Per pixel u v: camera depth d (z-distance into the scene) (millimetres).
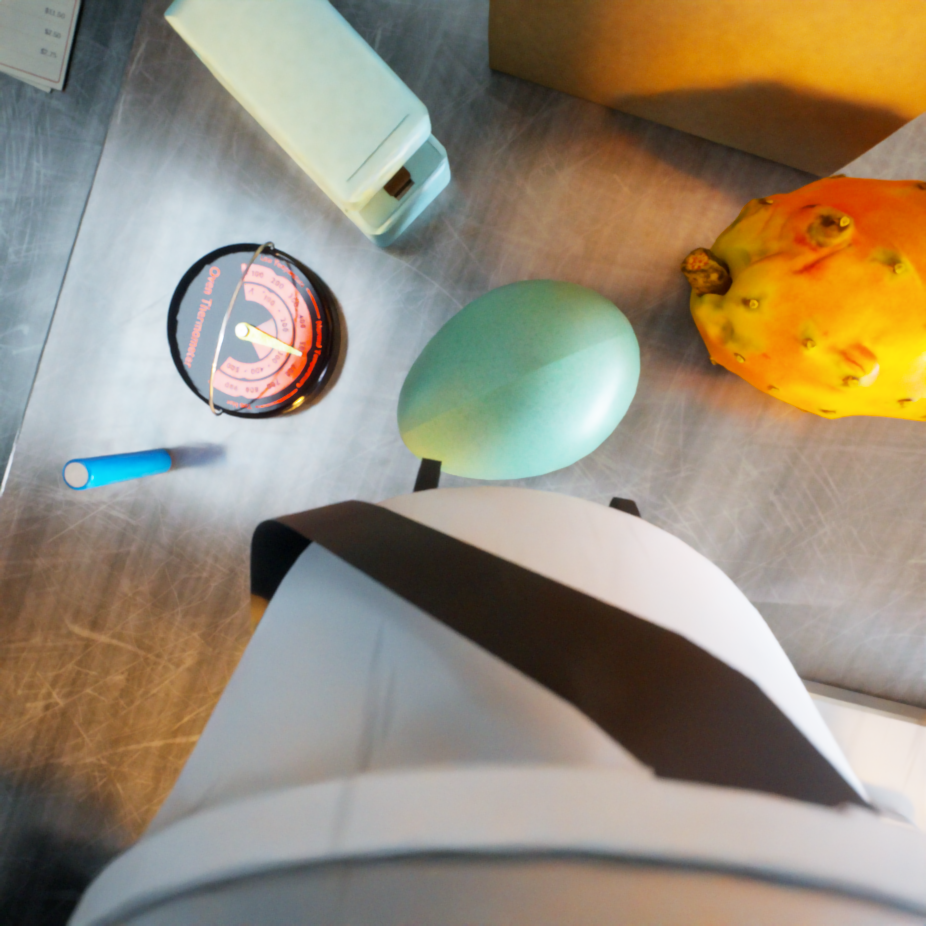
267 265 195
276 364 198
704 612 60
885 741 196
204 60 170
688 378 200
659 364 200
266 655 57
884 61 136
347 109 164
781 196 159
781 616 208
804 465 201
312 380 199
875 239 138
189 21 163
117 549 220
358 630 53
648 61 163
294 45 163
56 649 227
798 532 204
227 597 220
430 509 70
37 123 414
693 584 65
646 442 204
